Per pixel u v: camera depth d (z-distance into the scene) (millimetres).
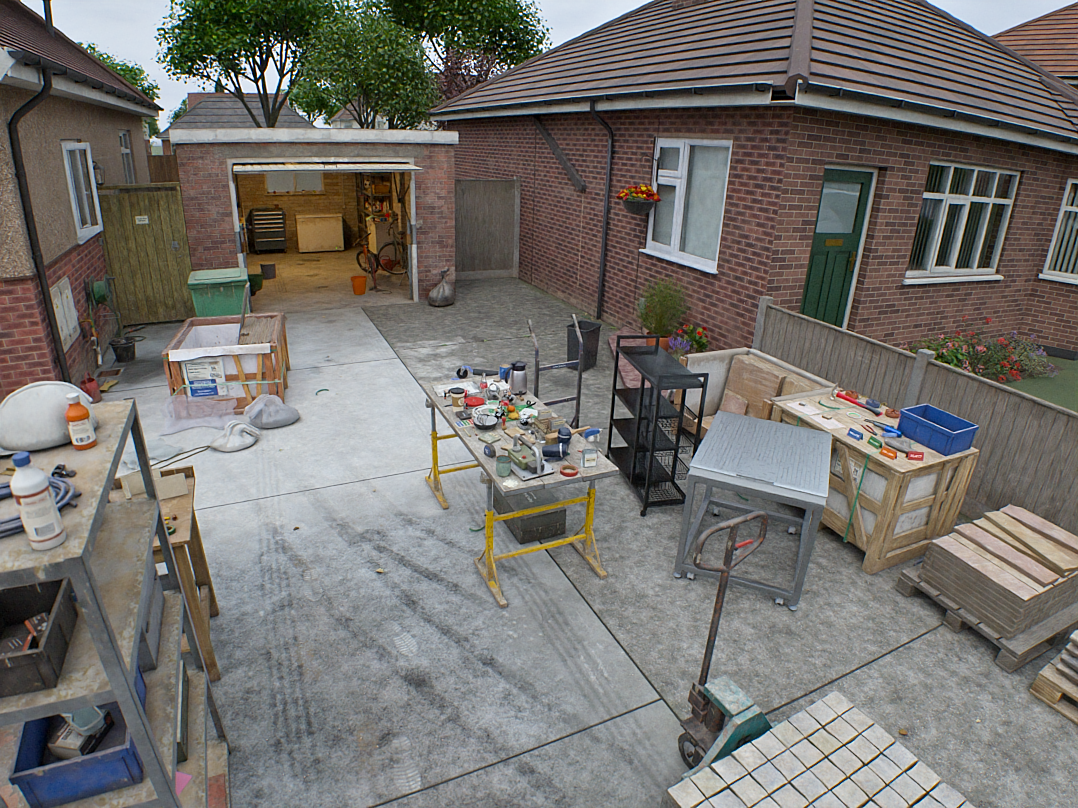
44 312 5162
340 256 13429
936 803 2040
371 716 2784
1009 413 4186
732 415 4191
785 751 2275
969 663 3178
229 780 2367
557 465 3469
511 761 2609
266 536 4014
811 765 2200
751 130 6126
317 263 12628
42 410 1535
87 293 6647
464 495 4610
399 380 6703
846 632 3404
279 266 12254
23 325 4985
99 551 1746
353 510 4354
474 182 10952
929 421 4159
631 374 6965
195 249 8189
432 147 9075
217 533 4010
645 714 2867
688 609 3557
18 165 4631
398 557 3891
